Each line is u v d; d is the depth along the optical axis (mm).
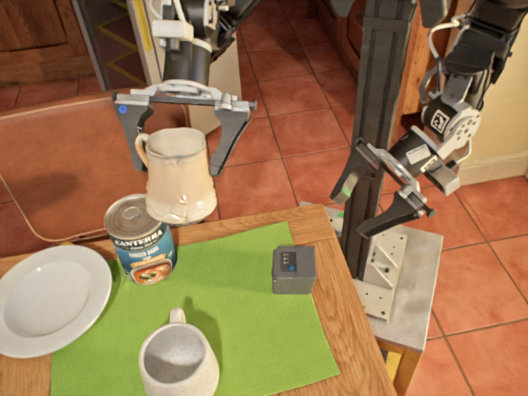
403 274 1095
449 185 689
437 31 1823
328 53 2714
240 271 765
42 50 2441
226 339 684
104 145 1062
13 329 673
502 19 659
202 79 576
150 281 748
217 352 671
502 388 1381
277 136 2217
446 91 647
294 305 718
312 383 638
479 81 667
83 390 641
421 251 1138
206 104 585
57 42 2436
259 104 2398
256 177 2033
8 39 2379
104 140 1055
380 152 684
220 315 712
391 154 669
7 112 978
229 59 2100
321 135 2209
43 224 1133
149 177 544
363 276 1061
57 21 2365
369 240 972
